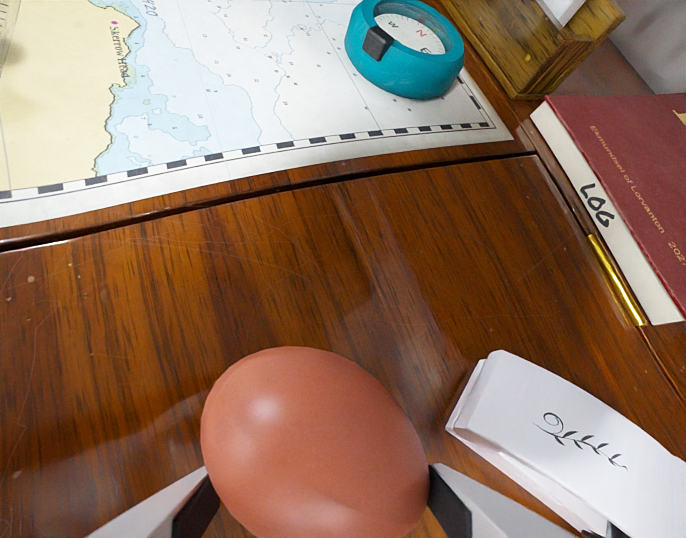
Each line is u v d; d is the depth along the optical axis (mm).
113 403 111
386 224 172
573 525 138
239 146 165
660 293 195
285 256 151
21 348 109
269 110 178
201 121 164
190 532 73
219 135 164
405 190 183
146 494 104
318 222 161
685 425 181
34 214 126
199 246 141
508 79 247
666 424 177
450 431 139
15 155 132
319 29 218
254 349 133
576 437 114
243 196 159
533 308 179
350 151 183
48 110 144
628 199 211
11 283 115
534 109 258
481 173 207
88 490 101
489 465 141
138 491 104
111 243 131
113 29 171
